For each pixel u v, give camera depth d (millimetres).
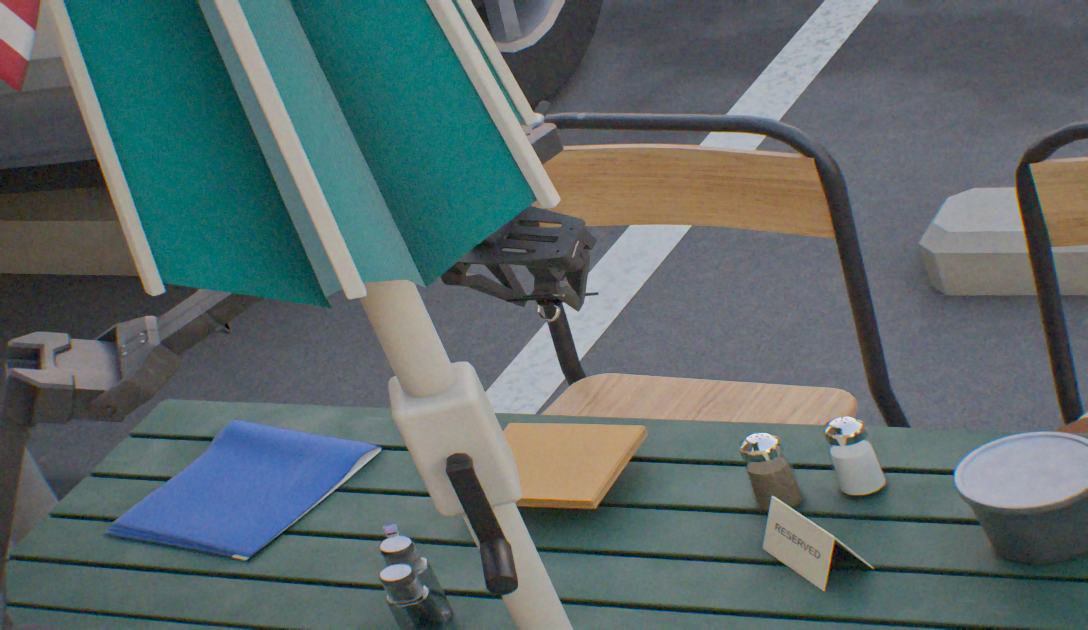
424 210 1770
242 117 1728
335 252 1684
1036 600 2070
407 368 1897
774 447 2221
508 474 1943
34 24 2832
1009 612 2065
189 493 2490
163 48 1682
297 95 1661
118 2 1659
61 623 2348
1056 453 2113
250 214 1760
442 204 1762
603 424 2391
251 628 2285
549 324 3037
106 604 2361
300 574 2338
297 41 1671
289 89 1653
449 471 1904
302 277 1798
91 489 2550
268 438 2534
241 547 2387
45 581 2418
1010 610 2067
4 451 2027
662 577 2214
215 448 2553
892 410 2896
